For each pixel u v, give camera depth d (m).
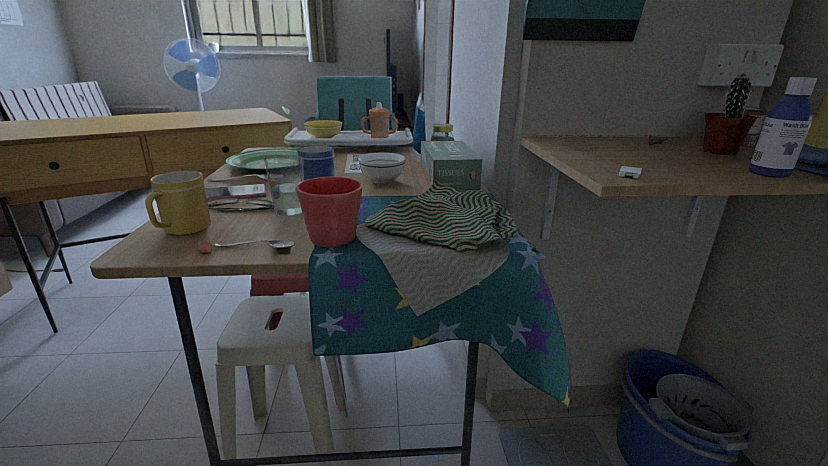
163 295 1.913
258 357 0.907
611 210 1.070
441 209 0.780
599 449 1.162
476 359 0.858
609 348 1.254
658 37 0.910
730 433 0.927
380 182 1.026
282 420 1.274
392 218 0.744
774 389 1.005
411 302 0.656
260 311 1.024
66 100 2.941
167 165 1.625
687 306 1.212
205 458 1.153
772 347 1.008
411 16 3.494
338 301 0.654
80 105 3.068
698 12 0.896
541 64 0.914
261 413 1.297
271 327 1.489
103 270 0.621
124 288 1.965
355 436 1.224
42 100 2.742
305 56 3.541
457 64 1.527
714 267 1.180
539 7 0.841
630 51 0.917
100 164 1.515
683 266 1.155
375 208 0.863
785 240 0.970
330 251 0.671
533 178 1.019
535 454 1.145
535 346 0.663
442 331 0.719
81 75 3.486
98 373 1.450
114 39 3.399
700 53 0.930
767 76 0.922
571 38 0.879
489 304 0.693
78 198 2.392
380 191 0.972
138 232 0.741
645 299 1.191
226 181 1.032
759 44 0.895
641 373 1.235
